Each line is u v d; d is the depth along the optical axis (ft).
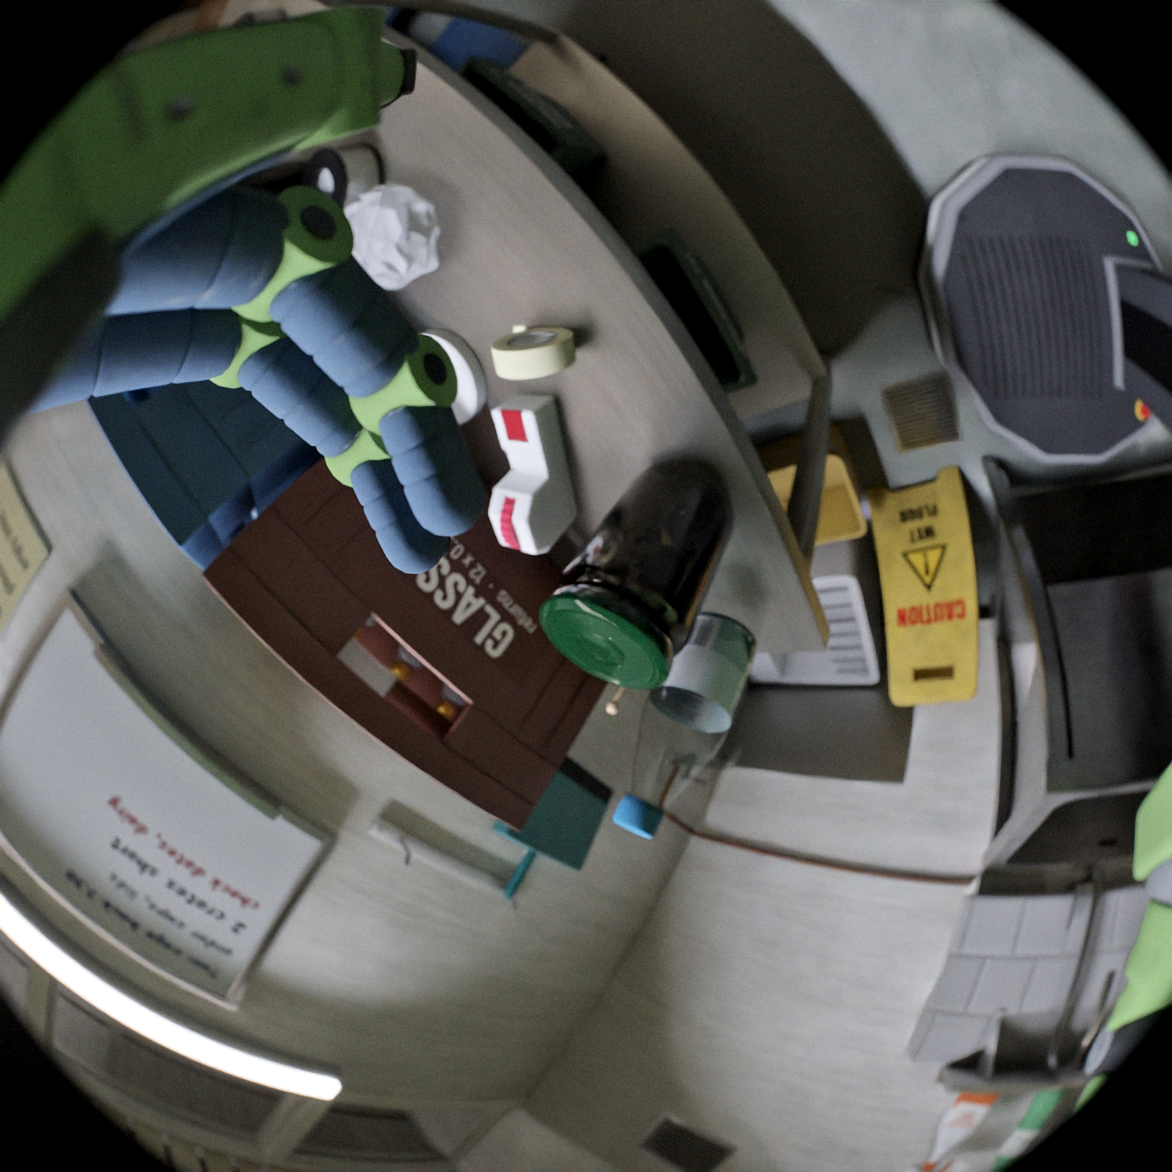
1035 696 1.554
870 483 3.278
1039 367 1.180
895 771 2.950
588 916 2.846
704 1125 1.207
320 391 0.191
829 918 2.359
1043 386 1.230
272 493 1.124
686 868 3.588
